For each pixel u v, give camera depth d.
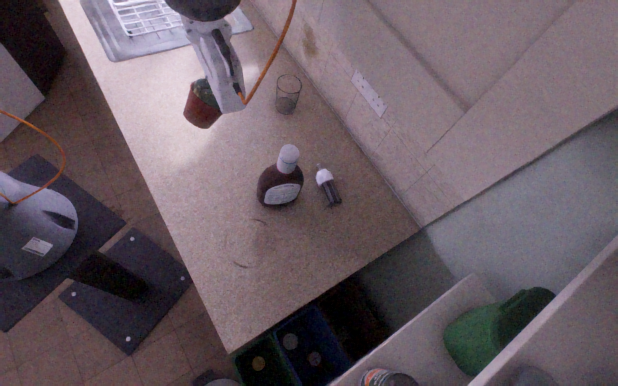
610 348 0.338
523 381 0.300
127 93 0.891
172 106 0.901
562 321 0.342
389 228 0.863
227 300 0.705
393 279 1.159
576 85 0.212
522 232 0.631
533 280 0.656
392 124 0.807
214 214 0.786
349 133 0.982
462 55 0.278
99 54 0.932
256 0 1.131
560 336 0.333
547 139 0.242
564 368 0.319
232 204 0.806
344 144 0.960
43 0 2.157
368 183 0.914
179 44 1.003
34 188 0.707
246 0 1.165
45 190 0.750
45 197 0.715
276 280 0.745
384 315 1.360
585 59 0.203
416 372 0.611
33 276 0.716
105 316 1.413
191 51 1.005
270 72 1.031
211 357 1.434
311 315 1.377
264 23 1.129
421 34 0.304
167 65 0.962
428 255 0.921
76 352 1.348
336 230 0.830
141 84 0.914
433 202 0.800
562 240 0.570
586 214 0.518
